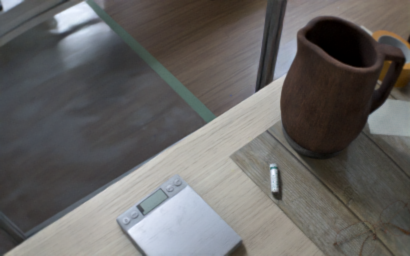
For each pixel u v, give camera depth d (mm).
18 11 481
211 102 1551
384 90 445
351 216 443
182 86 1606
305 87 411
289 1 2038
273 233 435
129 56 1733
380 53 382
